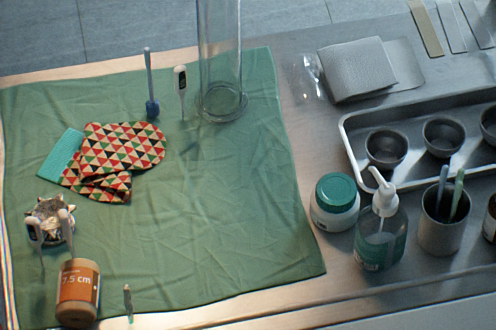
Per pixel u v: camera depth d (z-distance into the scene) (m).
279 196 1.793
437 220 1.743
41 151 1.823
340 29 1.992
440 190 1.691
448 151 1.809
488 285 1.722
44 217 1.732
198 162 1.822
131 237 1.742
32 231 1.621
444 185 1.719
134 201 1.778
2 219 1.752
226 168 1.819
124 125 1.853
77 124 1.855
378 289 1.655
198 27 1.738
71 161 1.811
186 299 1.687
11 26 3.132
